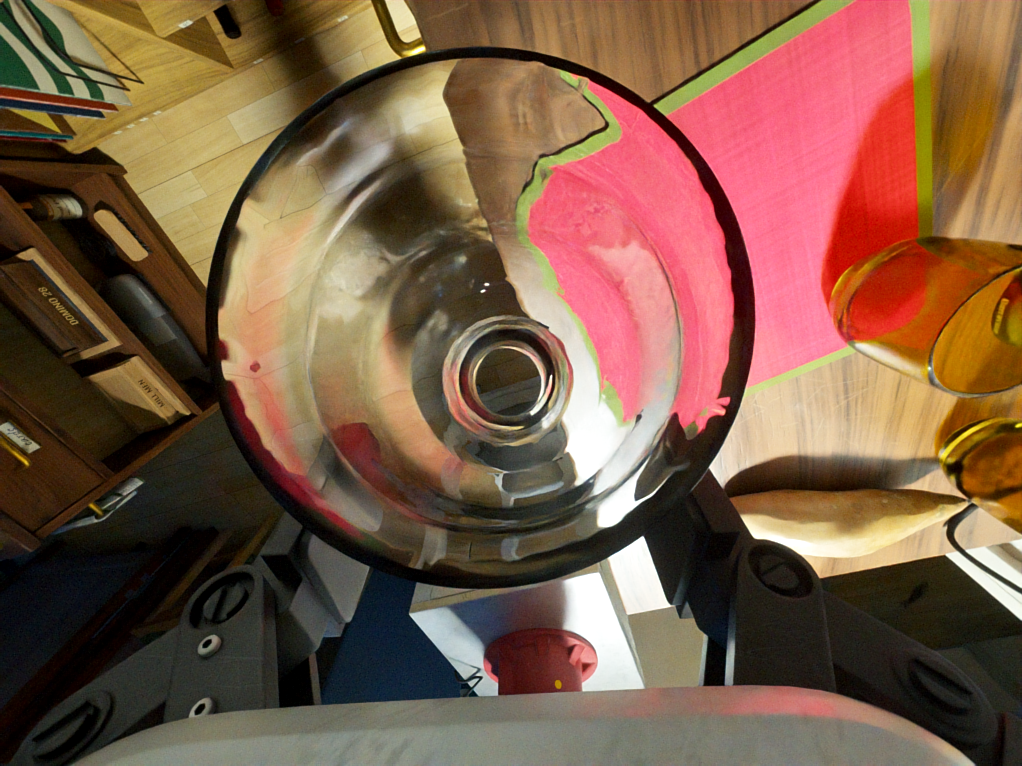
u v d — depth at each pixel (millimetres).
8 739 1027
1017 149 221
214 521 1628
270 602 65
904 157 221
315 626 74
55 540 1687
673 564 80
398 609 1499
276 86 905
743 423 315
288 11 773
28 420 683
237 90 909
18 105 722
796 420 313
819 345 278
